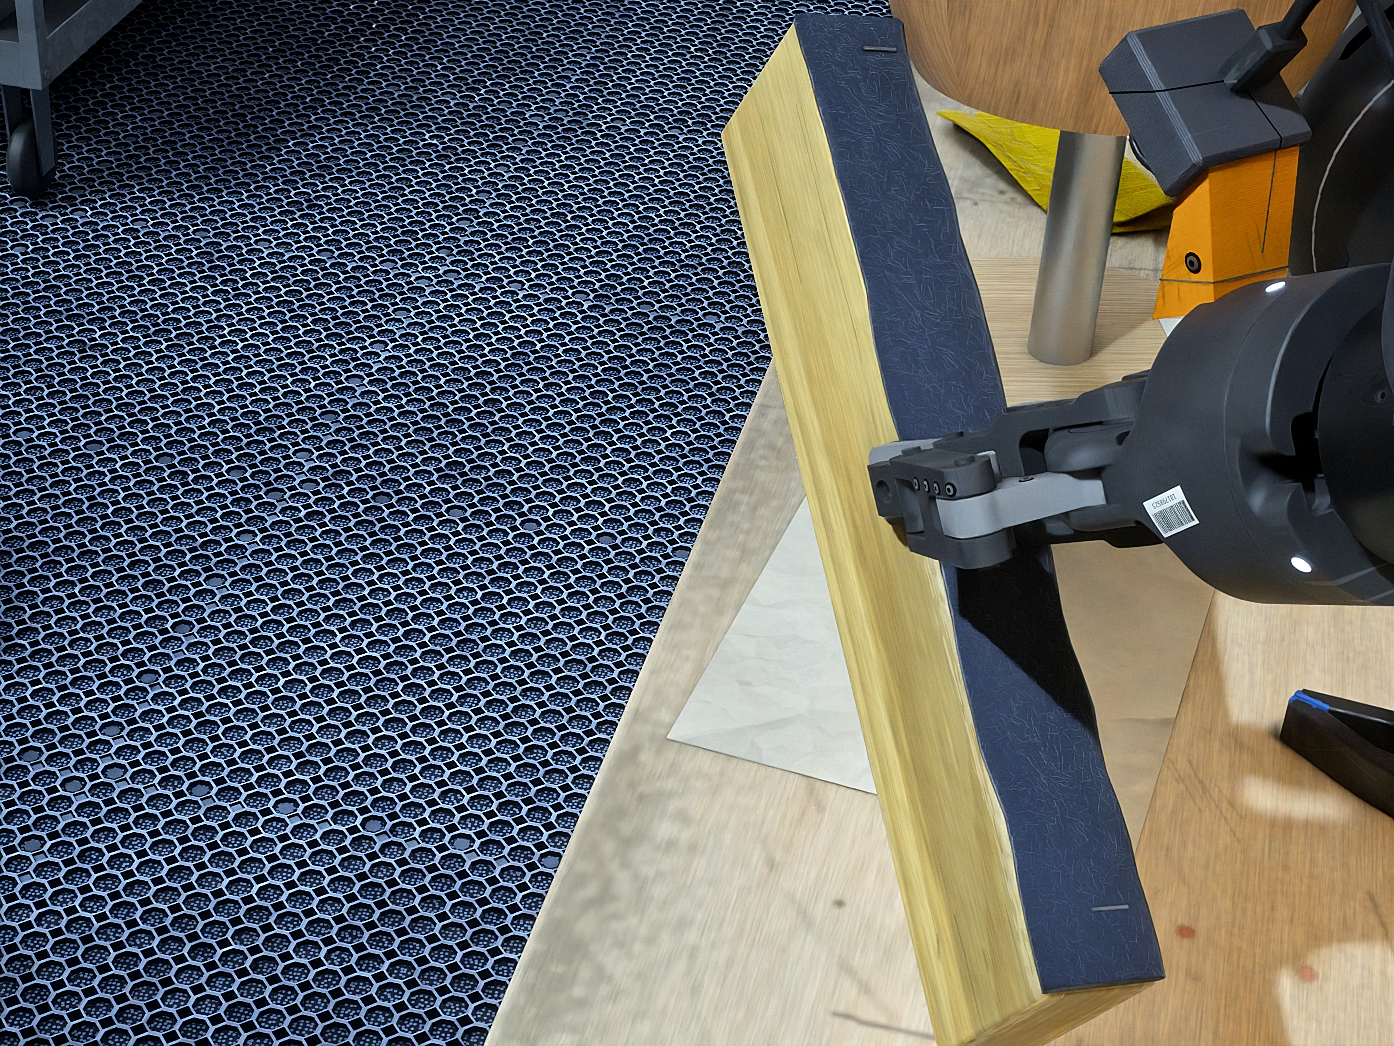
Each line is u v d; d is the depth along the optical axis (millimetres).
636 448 2705
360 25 3617
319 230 3084
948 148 1287
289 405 2737
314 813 2181
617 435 2716
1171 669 922
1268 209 558
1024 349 1079
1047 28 919
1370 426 502
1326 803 864
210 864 2120
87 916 2052
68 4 3112
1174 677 918
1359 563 529
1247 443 524
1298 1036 769
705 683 899
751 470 1021
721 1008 766
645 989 771
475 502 2591
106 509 2553
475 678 2350
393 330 2881
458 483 2619
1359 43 1093
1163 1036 766
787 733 878
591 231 3122
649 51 3594
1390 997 786
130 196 3120
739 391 2808
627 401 2786
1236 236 555
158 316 2879
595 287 2990
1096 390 589
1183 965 793
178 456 2645
